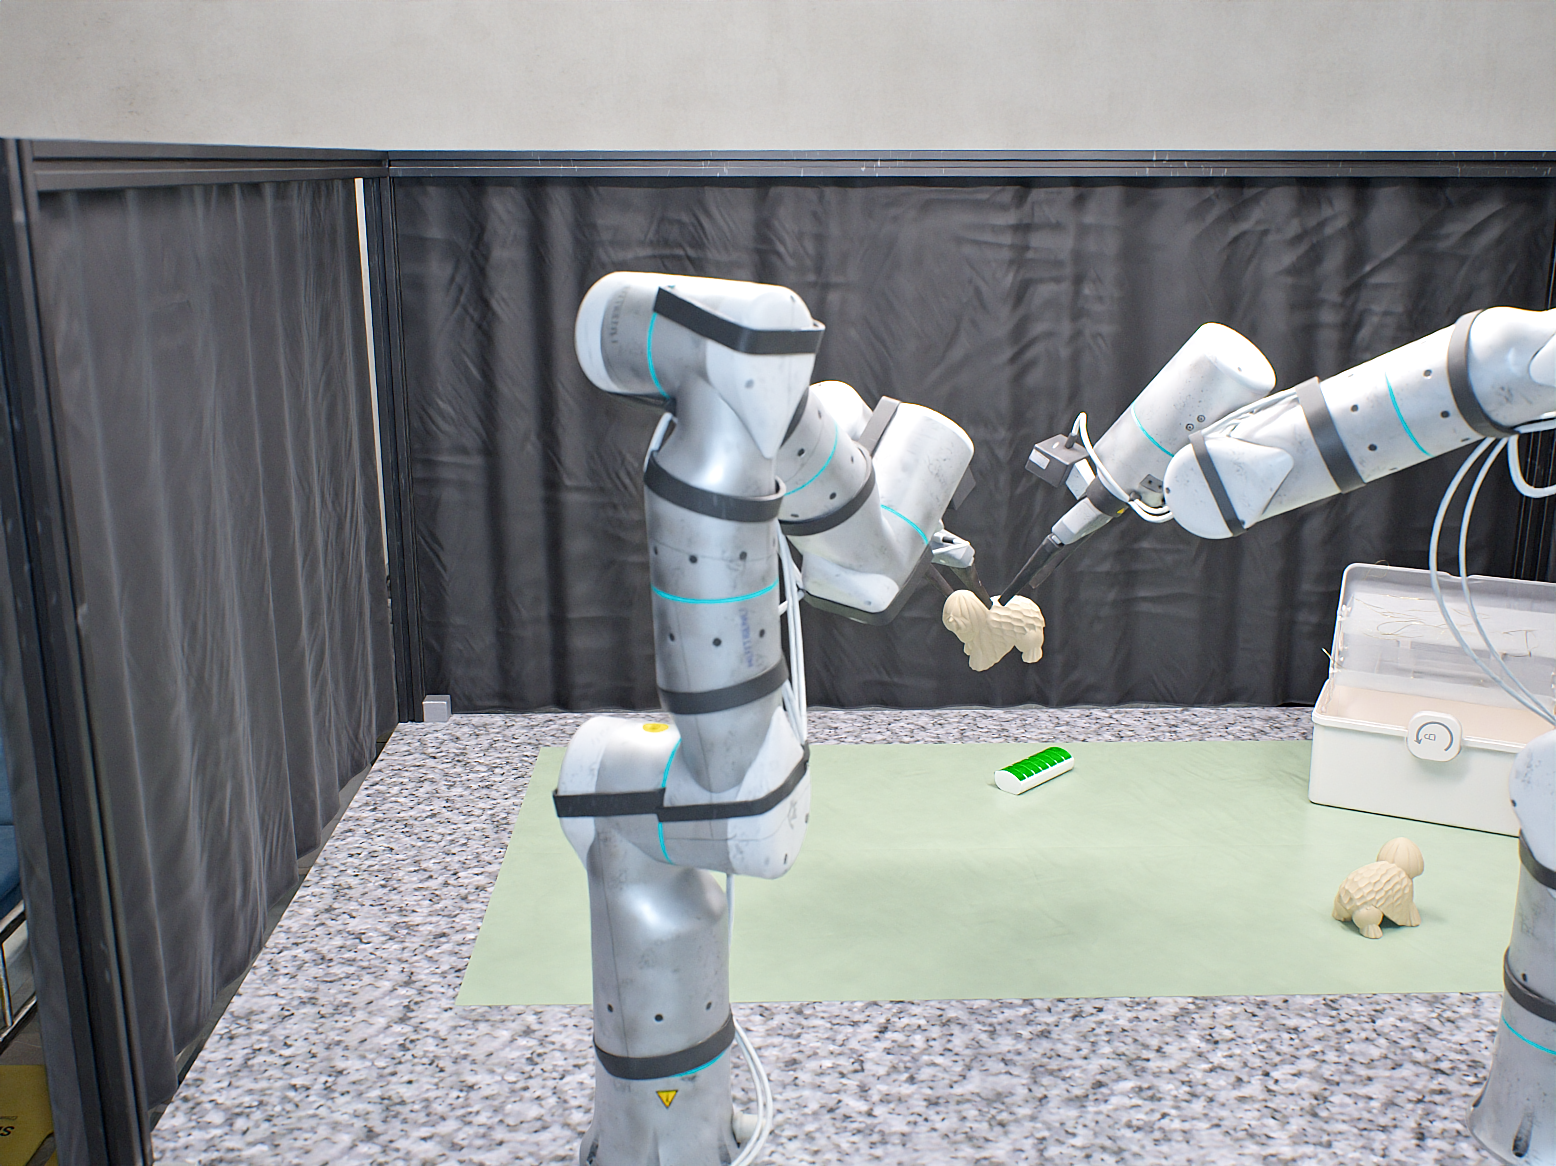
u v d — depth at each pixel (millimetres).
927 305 2466
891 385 2496
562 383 2482
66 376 1339
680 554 1215
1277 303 2480
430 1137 1480
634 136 3147
